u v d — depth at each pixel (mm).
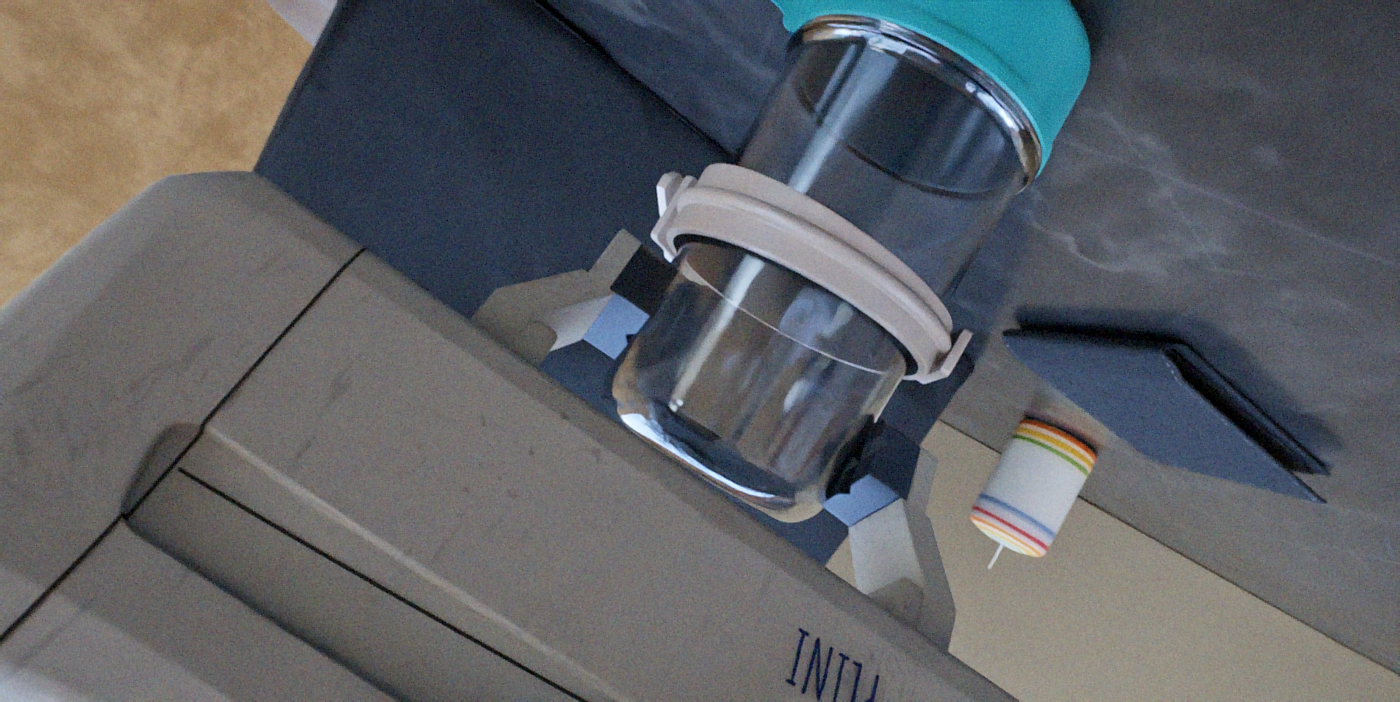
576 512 132
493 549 124
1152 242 267
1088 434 512
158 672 98
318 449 119
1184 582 693
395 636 114
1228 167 212
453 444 128
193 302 120
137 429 109
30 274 3367
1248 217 227
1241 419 348
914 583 171
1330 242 216
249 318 123
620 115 382
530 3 362
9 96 2997
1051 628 699
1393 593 464
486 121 364
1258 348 291
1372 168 185
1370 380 268
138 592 100
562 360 397
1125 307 322
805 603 144
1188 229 249
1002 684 696
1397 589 454
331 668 107
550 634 122
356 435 122
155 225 122
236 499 113
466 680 116
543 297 159
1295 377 295
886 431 187
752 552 144
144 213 123
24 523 98
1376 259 212
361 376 127
